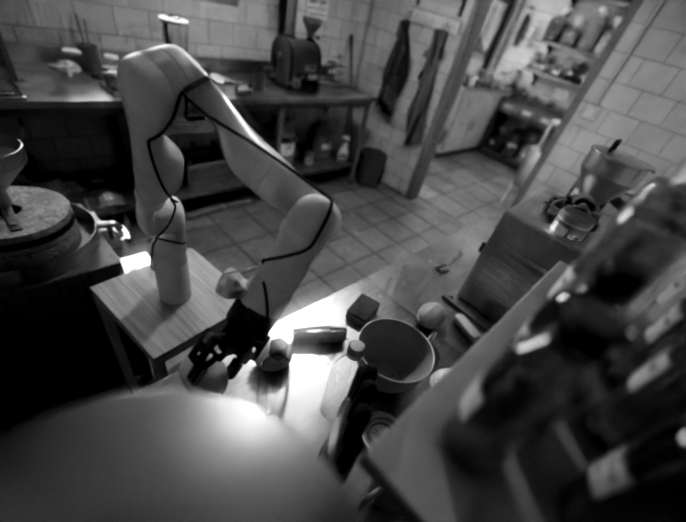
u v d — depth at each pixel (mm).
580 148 2478
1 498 139
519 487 259
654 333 327
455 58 2856
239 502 155
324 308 985
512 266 970
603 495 215
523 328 293
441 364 924
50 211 1047
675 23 1963
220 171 2681
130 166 2614
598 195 1050
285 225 496
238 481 162
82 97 1717
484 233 1554
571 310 179
